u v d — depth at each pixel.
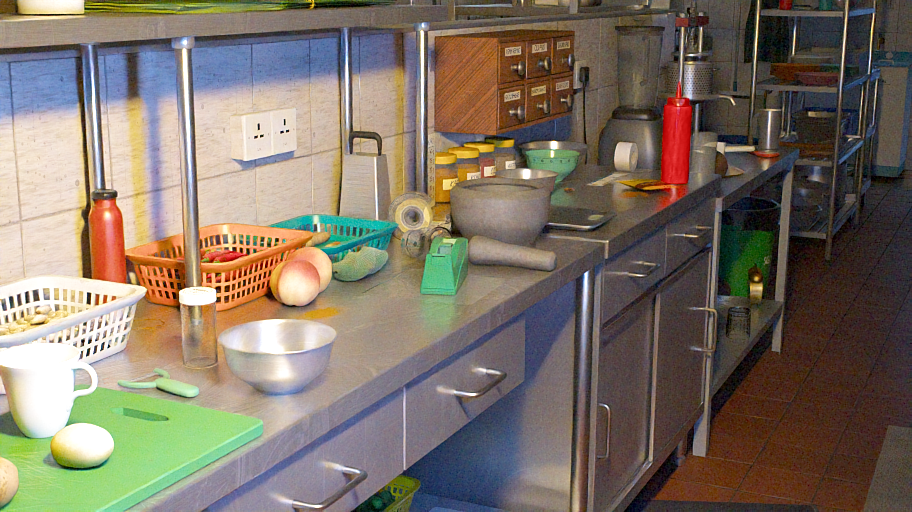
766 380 4.257
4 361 1.358
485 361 1.989
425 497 2.747
